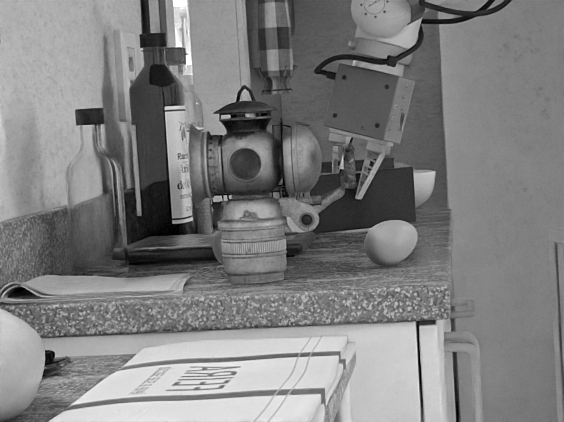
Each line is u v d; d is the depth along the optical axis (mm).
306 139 1383
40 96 1620
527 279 3391
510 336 3405
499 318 3405
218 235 1518
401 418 1307
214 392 1024
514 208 3383
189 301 1319
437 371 1302
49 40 1669
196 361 1163
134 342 1331
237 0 3126
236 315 1314
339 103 1950
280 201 1406
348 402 1257
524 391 3410
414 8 1844
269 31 3218
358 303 1300
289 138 1384
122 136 2005
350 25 3810
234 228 1387
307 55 3828
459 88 3379
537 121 3363
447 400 1625
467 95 3378
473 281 3406
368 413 1310
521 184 3378
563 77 3350
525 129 3368
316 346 1191
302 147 1378
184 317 1320
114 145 1956
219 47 3138
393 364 1305
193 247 1646
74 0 1789
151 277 1467
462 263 3406
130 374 1133
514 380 3411
